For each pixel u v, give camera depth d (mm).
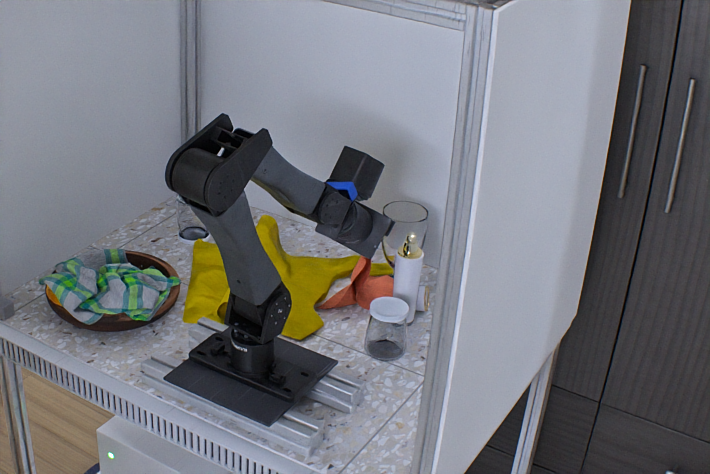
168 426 1507
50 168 1793
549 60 1192
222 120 1345
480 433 1417
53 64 1723
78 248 1922
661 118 1663
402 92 1798
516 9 1042
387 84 1810
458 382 1240
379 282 1821
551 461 2070
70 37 1738
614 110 1578
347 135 1901
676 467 1876
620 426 1935
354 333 1706
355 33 1807
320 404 1535
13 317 1721
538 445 2075
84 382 1593
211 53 2011
